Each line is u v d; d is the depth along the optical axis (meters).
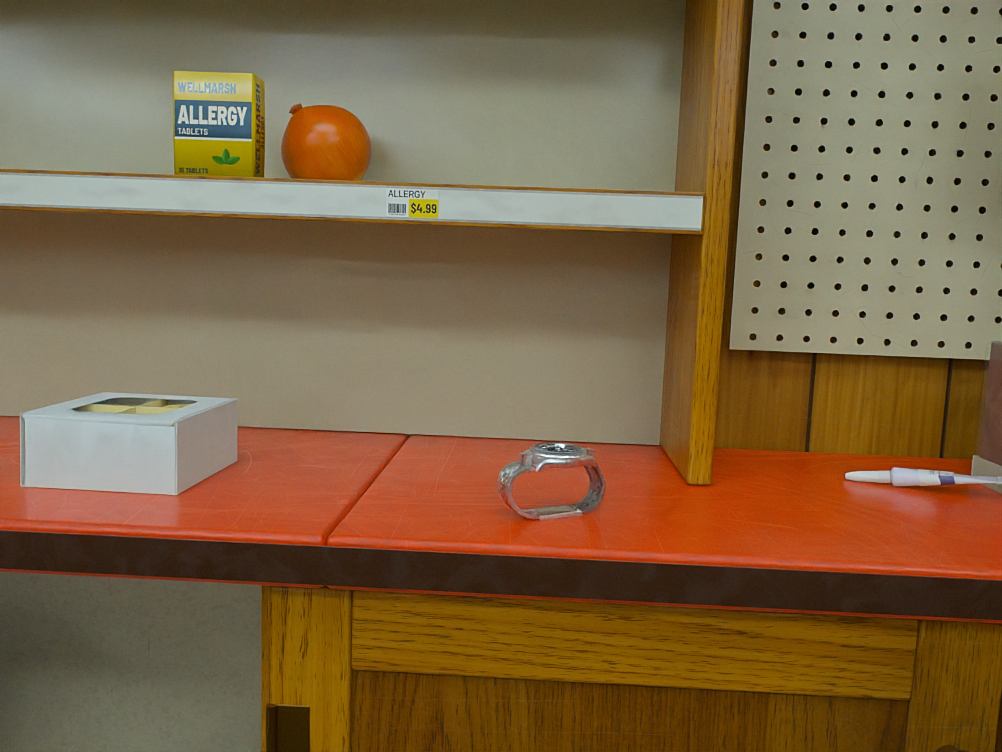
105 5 0.807
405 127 0.809
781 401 0.835
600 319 0.823
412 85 0.804
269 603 0.543
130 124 0.819
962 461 0.816
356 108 0.808
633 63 0.793
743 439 0.841
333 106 0.737
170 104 0.815
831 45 0.774
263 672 0.569
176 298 0.837
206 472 0.642
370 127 0.810
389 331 0.832
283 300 0.833
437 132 0.808
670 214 0.651
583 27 0.791
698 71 0.703
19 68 0.817
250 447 0.758
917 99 0.777
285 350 0.839
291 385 0.843
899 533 0.568
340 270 0.827
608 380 0.829
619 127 0.800
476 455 0.761
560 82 0.798
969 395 0.826
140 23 0.807
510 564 0.513
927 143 0.781
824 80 0.778
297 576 0.519
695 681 0.538
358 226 0.822
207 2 0.802
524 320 0.826
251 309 0.836
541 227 0.657
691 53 0.742
